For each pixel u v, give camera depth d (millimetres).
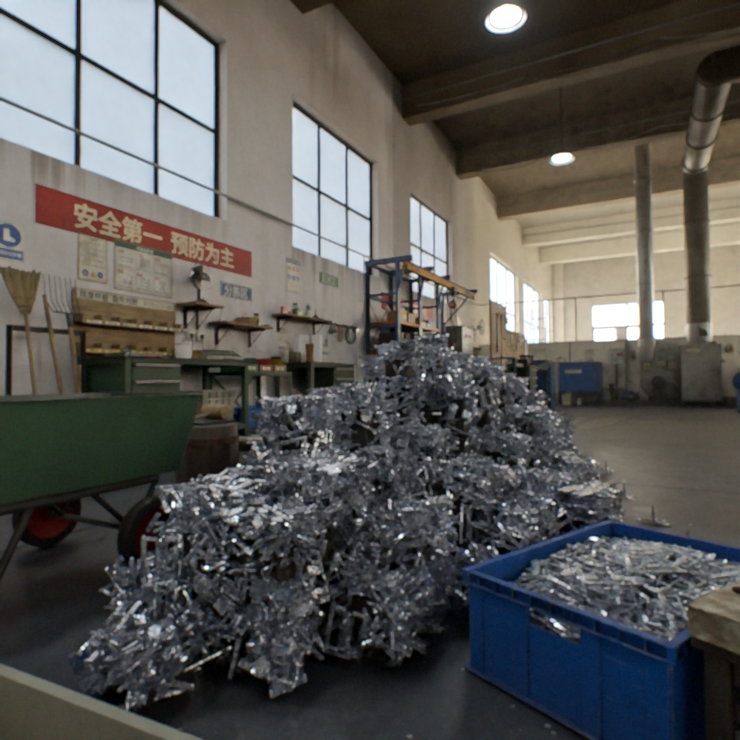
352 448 1745
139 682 932
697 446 4564
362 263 8649
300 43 6943
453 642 1190
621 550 1216
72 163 4295
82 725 562
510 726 900
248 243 5959
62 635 1237
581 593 1030
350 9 7826
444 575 1267
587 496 1711
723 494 2679
